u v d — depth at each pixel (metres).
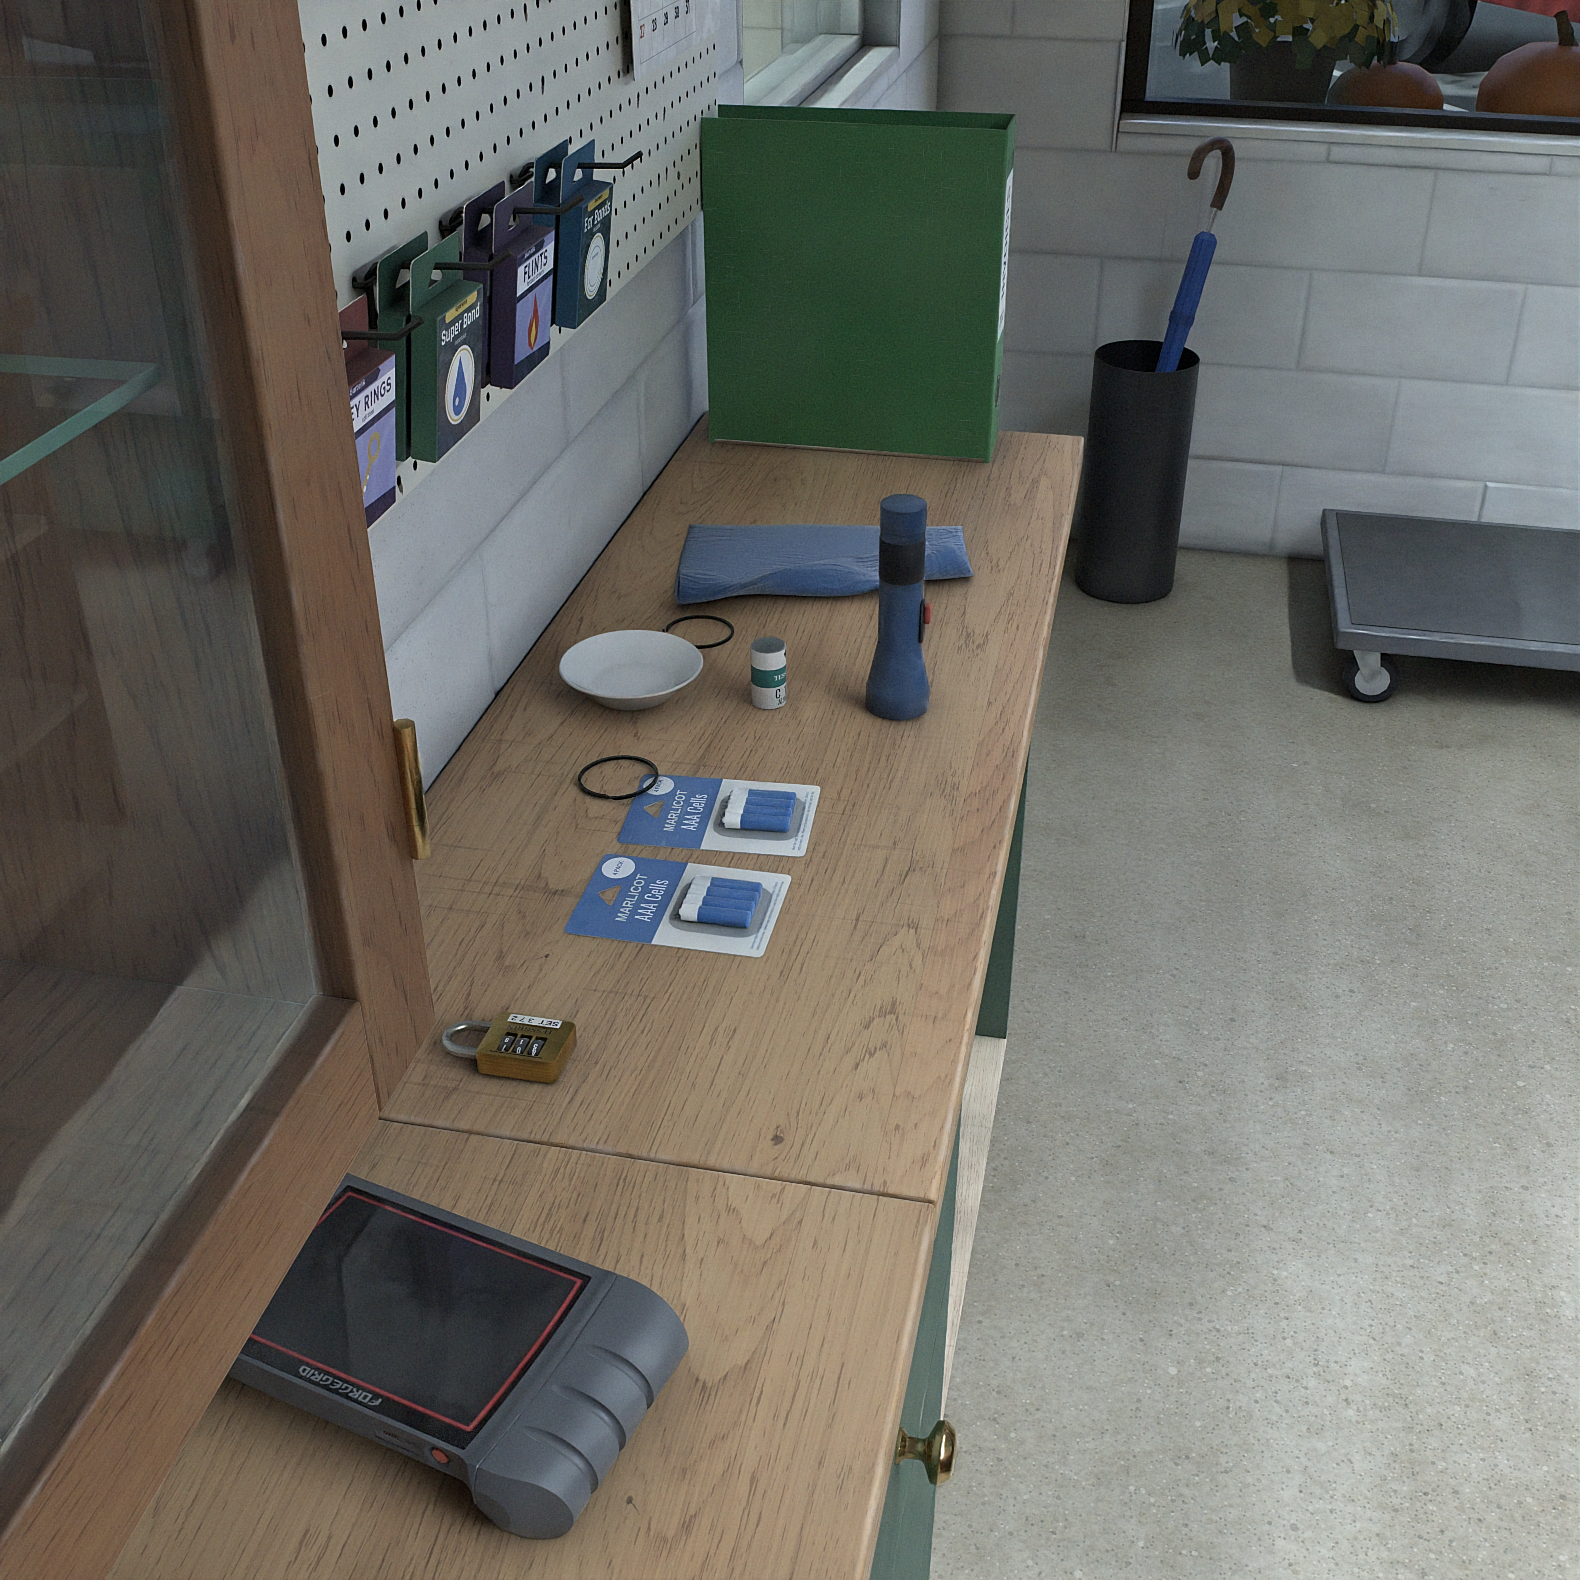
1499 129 3.262
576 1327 0.759
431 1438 0.711
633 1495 0.730
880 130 1.581
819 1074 0.957
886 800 1.196
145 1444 0.442
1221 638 3.376
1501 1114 2.232
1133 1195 2.115
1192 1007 2.420
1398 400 3.479
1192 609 3.484
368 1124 0.564
